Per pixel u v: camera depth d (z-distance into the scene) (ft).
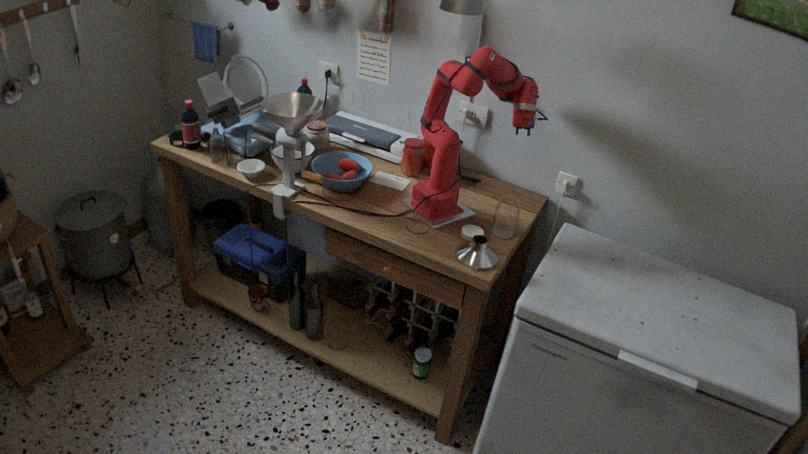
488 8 6.229
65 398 7.026
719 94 5.413
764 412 4.615
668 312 5.502
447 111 7.121
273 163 6.972
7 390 6.927
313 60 7.736
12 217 6.528
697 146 5.784
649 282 5.885
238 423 7.172
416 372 7.406
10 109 7.006
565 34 5.949
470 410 7.755
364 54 7.298
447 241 5.982
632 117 6.012
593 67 5.971
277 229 9.748
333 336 8.001
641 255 6.285
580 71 6.065
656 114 5.860
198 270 8.831
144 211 9.383
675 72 5.548
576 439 5.932
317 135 7.110
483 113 6.861
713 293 5.820
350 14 7.116
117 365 7.657
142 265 9.507
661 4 5.294
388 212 6.321
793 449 4.937
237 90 7.280
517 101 6.065
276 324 8.070
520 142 6.834
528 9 6.014
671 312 5.505
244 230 8.817
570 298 5.561
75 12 7.245
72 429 6.649
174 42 8.904
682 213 6.213
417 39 6.843
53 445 6.392
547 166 6.806
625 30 5.608
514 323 5.627
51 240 8.434
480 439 6.709
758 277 6.055
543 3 5.901
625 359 5.008
